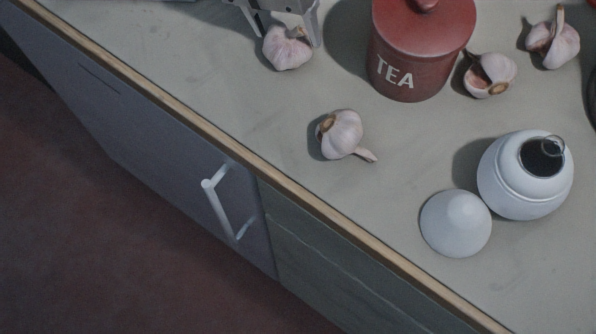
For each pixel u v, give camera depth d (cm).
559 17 68.1
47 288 155.4
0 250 158.9
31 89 174.3
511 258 65.4
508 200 60.8
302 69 73.4
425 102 71.7
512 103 71.4
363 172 69.0
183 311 152.9
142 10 76.6
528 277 64.7
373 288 82.4
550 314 63.4
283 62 70.7
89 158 166.9
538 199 59.4
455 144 69.8
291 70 73.4
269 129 70.9
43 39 90.4
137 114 91.2
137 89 75.7
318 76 73.1
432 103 71.6
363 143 70.1
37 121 170.9
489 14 75.4
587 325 63.0
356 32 75.0
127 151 130.7
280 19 75.8
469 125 70.6
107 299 154.2
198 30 75.5
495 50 73.8
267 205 82.4
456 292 64.4
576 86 72.0
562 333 62.8
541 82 72.2
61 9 76.9
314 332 150.5
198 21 75.9
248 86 72.8
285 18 75.8
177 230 159.8
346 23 75.4
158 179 135.6
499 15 75.4
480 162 64.2
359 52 74.0
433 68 64.2
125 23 76.0
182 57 74.3
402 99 70.8
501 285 64.5
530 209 60.6
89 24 76.1
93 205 162.5
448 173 68.7
